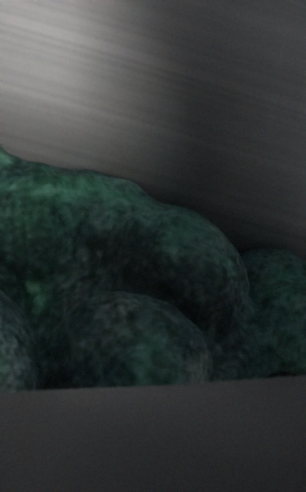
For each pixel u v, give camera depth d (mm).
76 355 100
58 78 127
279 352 122
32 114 129
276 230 140
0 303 99
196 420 52
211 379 107
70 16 124
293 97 133
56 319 116
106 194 123
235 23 127
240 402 54
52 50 126
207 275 115
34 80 127
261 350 121
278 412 52
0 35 124
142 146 133
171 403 55
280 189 138
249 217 139
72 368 99
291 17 128
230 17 127
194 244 117
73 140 131
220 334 117
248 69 130
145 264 114
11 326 98
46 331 115
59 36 125
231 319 118
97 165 133
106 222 122
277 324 123
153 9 125
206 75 130
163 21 126
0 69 126
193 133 133
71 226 119
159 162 134
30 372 97
